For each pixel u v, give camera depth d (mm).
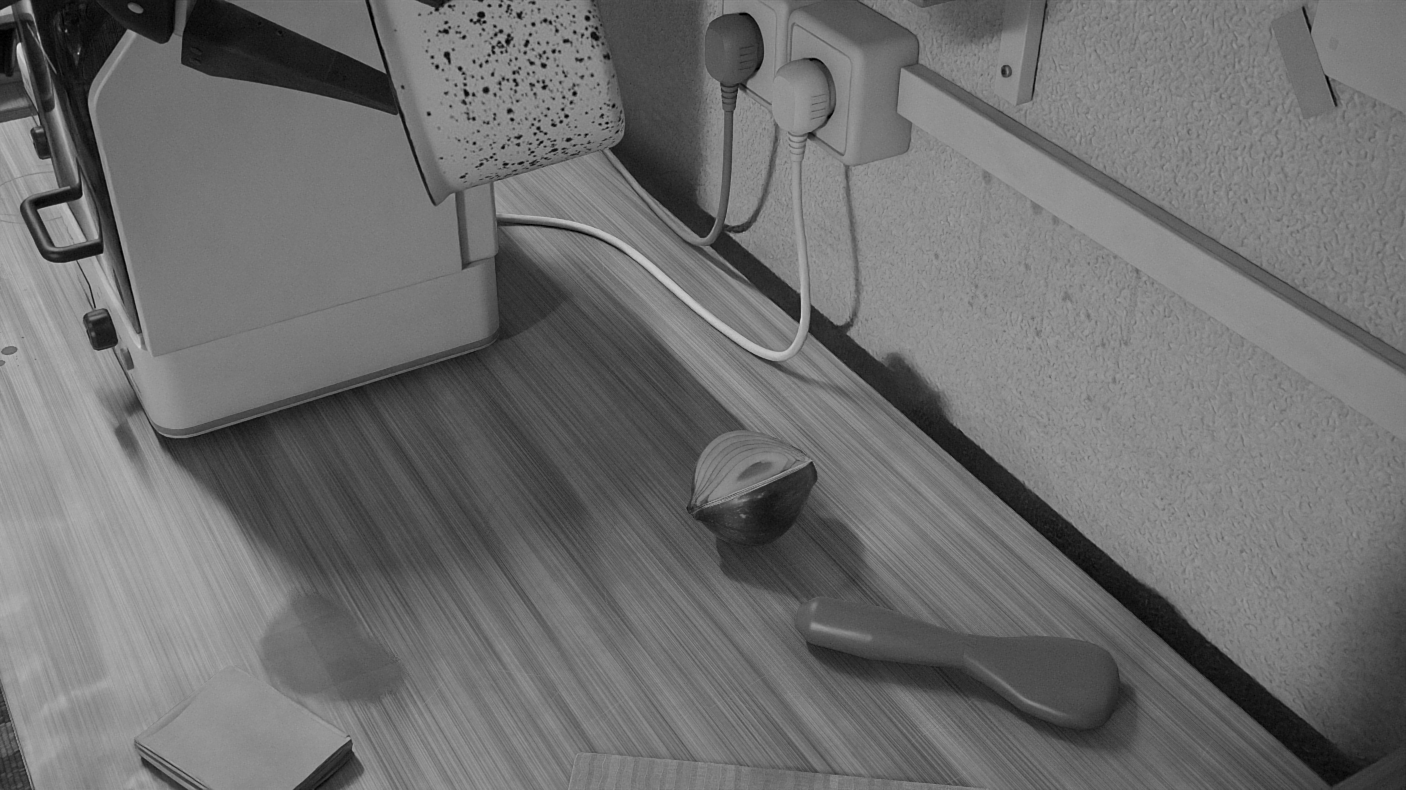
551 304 1156
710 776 796
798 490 911
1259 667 864
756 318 1145
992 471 1034
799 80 969
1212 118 775
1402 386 703
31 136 1258
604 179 1315
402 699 837
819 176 1113
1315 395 771
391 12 541
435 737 816
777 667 860
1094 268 886
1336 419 763
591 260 1208
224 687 823
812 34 984
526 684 847
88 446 1010
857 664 863
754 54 1037
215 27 607
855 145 981
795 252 1175
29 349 1098
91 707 829
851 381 1082
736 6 1053
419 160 550
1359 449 756
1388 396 712
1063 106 868
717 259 1212
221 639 871
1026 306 950
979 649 842
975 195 962
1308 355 746
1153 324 857
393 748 809
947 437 1069
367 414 1043
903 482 993
